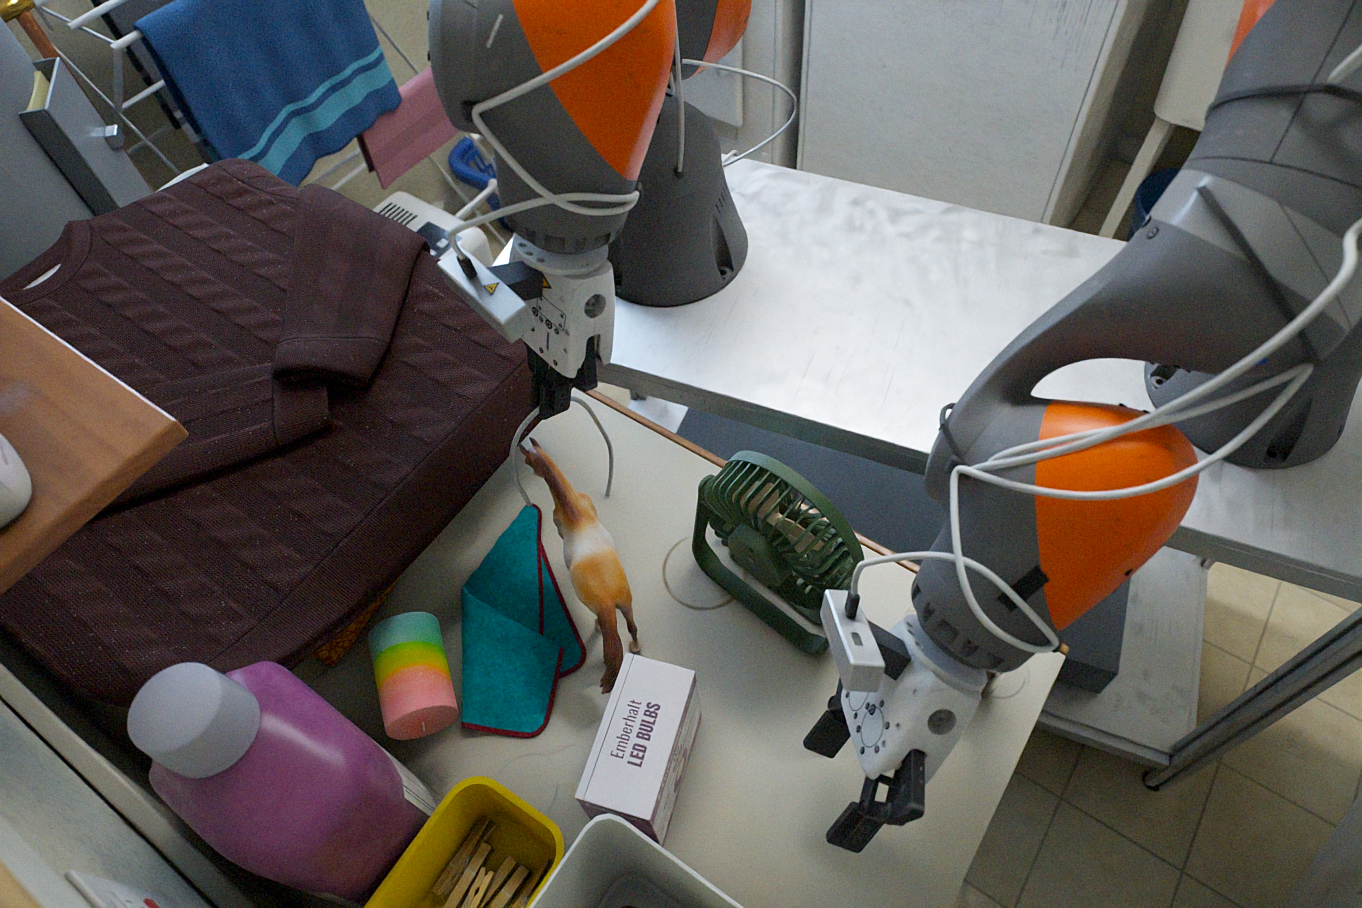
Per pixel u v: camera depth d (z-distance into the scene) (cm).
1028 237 129.1
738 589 91.3
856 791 80.3
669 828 79.0
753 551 78.7
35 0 139.3
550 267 67.1
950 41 186.4
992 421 58.8
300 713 63.7
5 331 64.9
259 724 61.3
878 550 93.9
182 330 98.5
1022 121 190.0
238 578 80.7
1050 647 60.4
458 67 55.3
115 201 125.7
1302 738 169.2
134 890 57.6
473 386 92.1
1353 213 46.8
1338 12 47.2
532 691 85.9
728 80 222.1
